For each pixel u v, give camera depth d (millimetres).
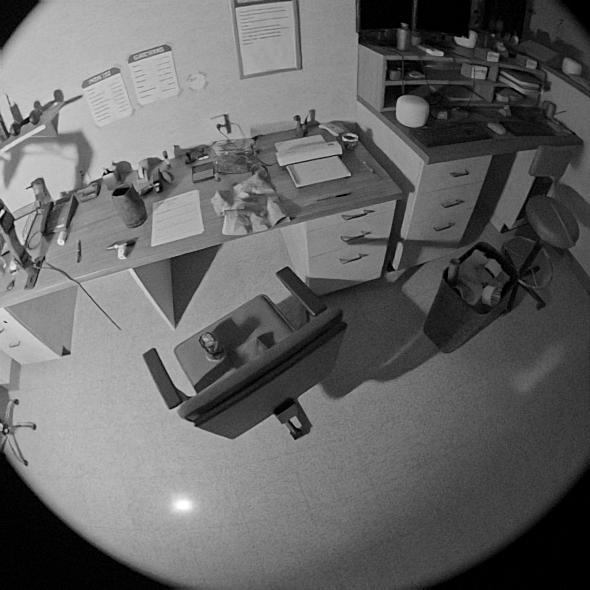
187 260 2093
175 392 865
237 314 1283
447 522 956
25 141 1147
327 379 1534
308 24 1278
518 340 1551
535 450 1095
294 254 1862
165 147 1542
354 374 1542
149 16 1013
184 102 1400
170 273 2002
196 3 1047
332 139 1610
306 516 1067
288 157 1411
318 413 1417
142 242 1191
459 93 1650
